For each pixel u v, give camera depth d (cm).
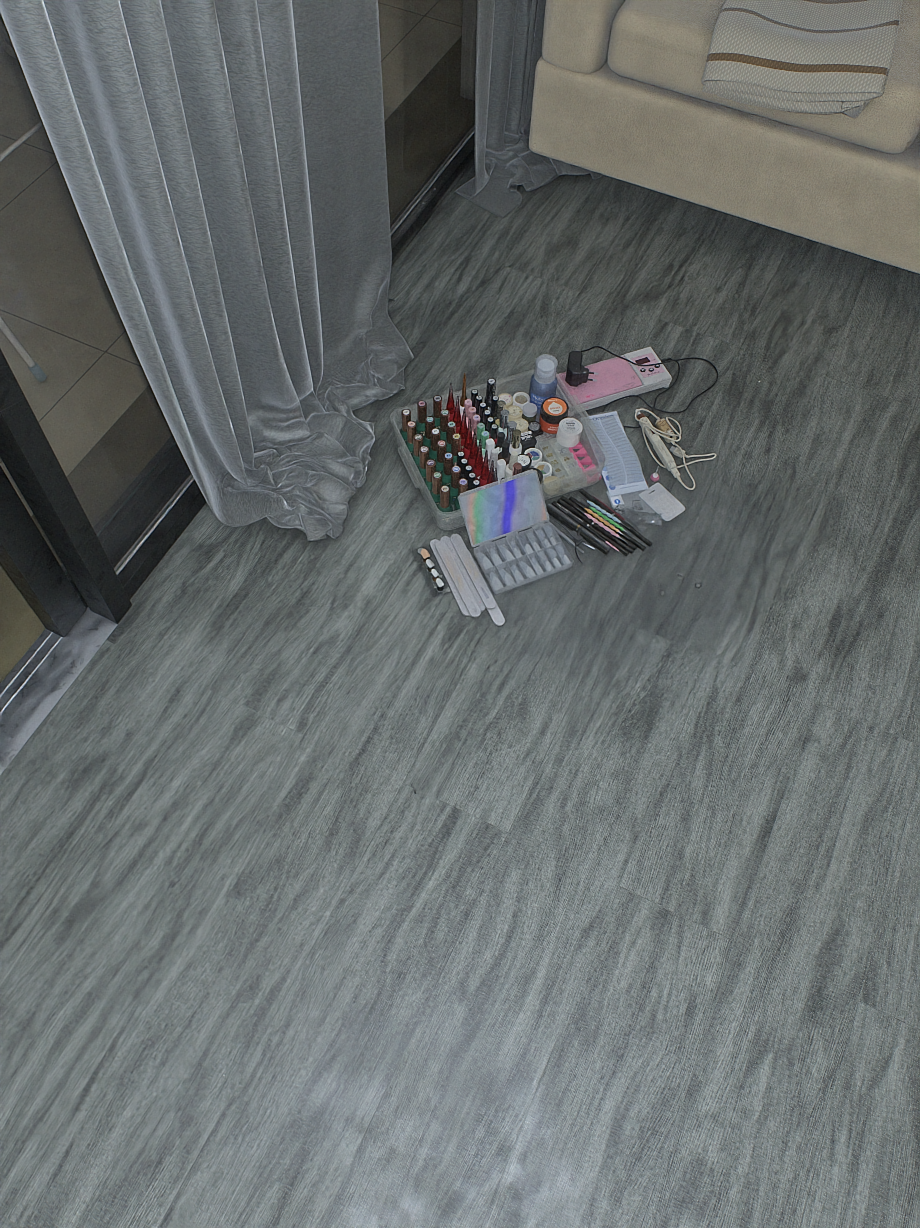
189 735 162.5
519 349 209.9
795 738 164.4
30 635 171.7
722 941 147.0
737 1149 132.9
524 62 225.8
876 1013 142.2
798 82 188.7
